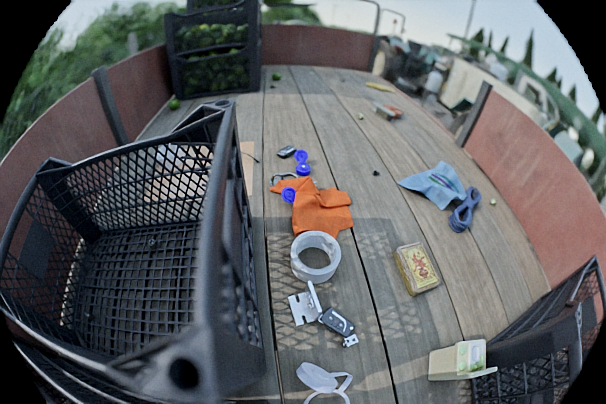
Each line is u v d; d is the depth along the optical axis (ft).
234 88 3.446
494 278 1.434
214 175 0.553
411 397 0.888
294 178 2.021
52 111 0.694
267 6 21.455
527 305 1.205
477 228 1.815
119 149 0.902
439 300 1.327
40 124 0.580
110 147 1.827
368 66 5.592
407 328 1.203
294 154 2.269
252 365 0.615
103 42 8.456
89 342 0.783
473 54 39.699
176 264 1.373
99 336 0.855
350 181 2.058
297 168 2.036
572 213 0.976
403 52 9.632
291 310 1.265
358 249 1.593
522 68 11.425
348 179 2.074
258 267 1.433
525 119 1.527
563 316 0.350
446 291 1.373
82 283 1.061
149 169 2.015
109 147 1.805
